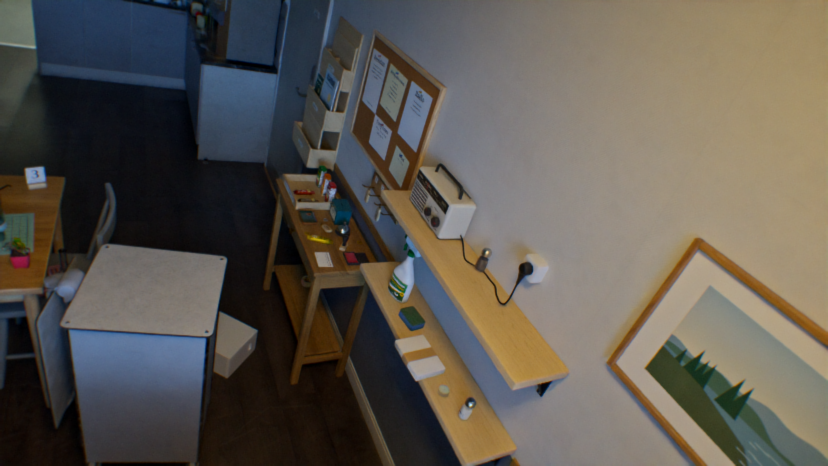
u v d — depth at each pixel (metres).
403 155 2.127
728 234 0.968
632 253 1.161
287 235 3.658
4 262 1.774
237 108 4.076
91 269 1.696
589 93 1.266
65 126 4.024
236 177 4.128
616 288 1.202
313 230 2.410
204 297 1.742
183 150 4.246
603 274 1.235
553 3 1.371
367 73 2.452
